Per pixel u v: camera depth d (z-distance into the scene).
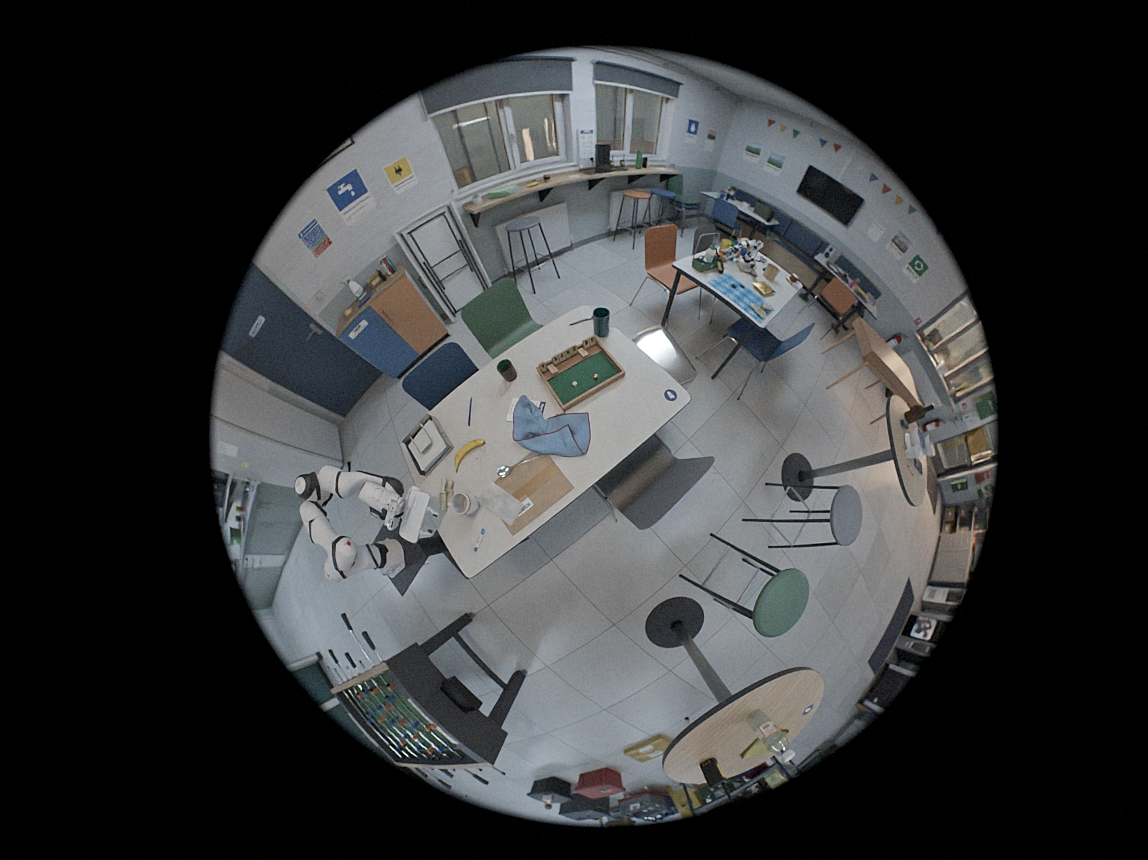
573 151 1.141
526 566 1.340
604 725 0.885
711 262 1.130
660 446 1.138
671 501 0.738
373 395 1.740
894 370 1.050
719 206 1.914
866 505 1.399
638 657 1.131
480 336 1.184
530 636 1.174
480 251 1.661
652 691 1.016
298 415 0.994
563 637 1.183
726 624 1.188
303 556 1.074
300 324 0.682
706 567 1.338
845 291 1.367
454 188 0.933
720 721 0.266
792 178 1.243
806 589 0.621
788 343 1.205
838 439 1.624
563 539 1.404
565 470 0.806
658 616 1.220
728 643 1.130
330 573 0.360
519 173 1.163
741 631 1.156
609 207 2.049
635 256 2.323
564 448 0.822
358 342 1.132
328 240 0.477
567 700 0.984
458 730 0.335
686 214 2.787
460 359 1.023
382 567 0.614
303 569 1.012
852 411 1.731
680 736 0.262
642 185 1.905
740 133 1.074
